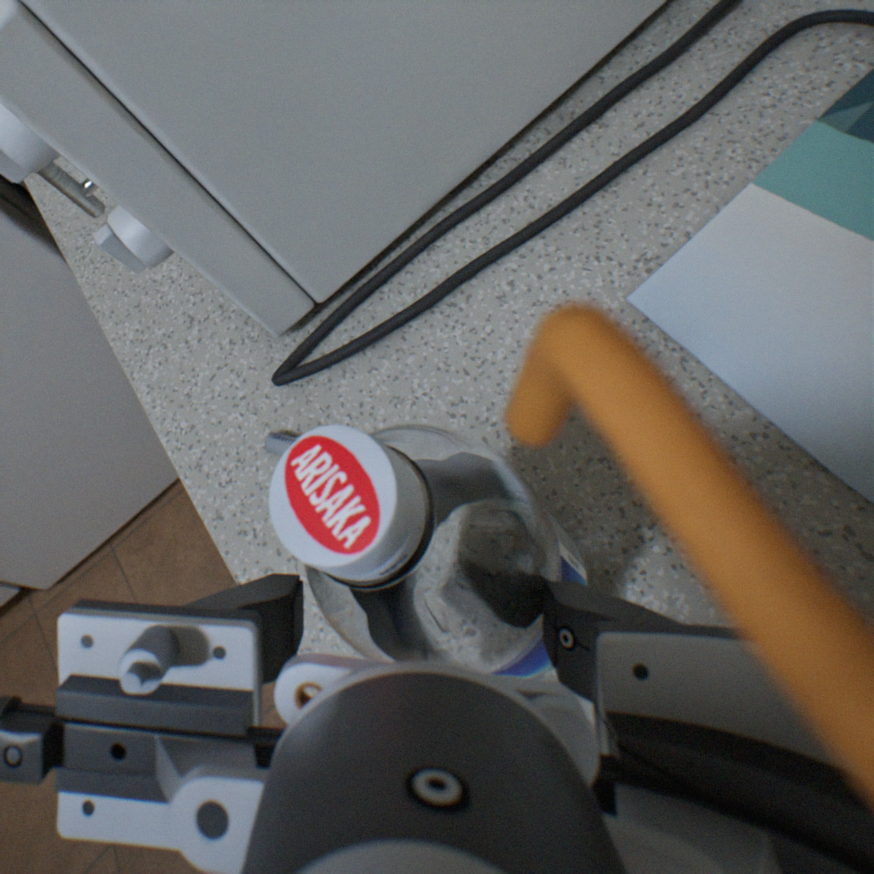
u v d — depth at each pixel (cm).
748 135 40.0
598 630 15.2
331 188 39.3
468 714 11.4
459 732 10.9
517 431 7.0
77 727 15.3
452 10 36.3
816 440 31.7
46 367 109.2
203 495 43.7
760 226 37.2
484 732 11.0
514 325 40.6
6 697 16.0
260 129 34.6
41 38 27.2
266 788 11.9
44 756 15.0
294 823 9.8
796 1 42.5
